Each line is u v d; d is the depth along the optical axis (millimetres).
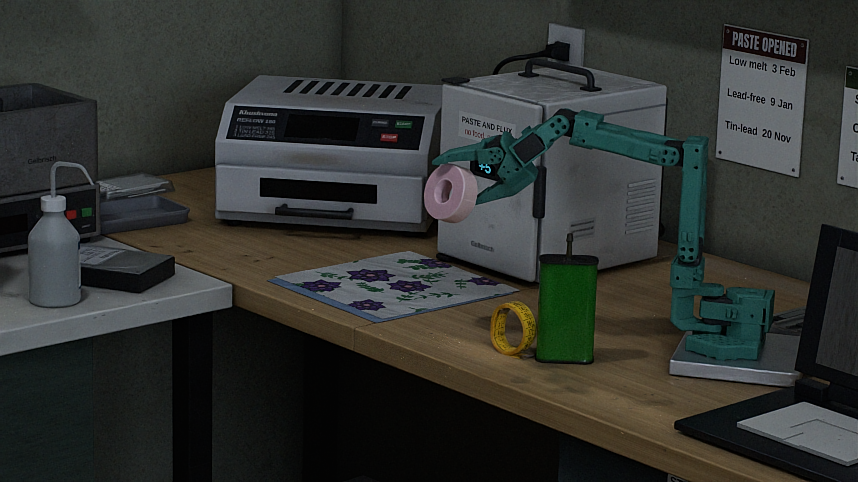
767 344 2676
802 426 2396
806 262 3040
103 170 3458
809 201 3019
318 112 3209
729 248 3141
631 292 2945
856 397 2459
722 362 2603
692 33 3132
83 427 2849
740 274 3046
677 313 2648
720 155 3123
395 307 2840
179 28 3496
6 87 3143
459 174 2672
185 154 3557
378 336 2727
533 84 3009
